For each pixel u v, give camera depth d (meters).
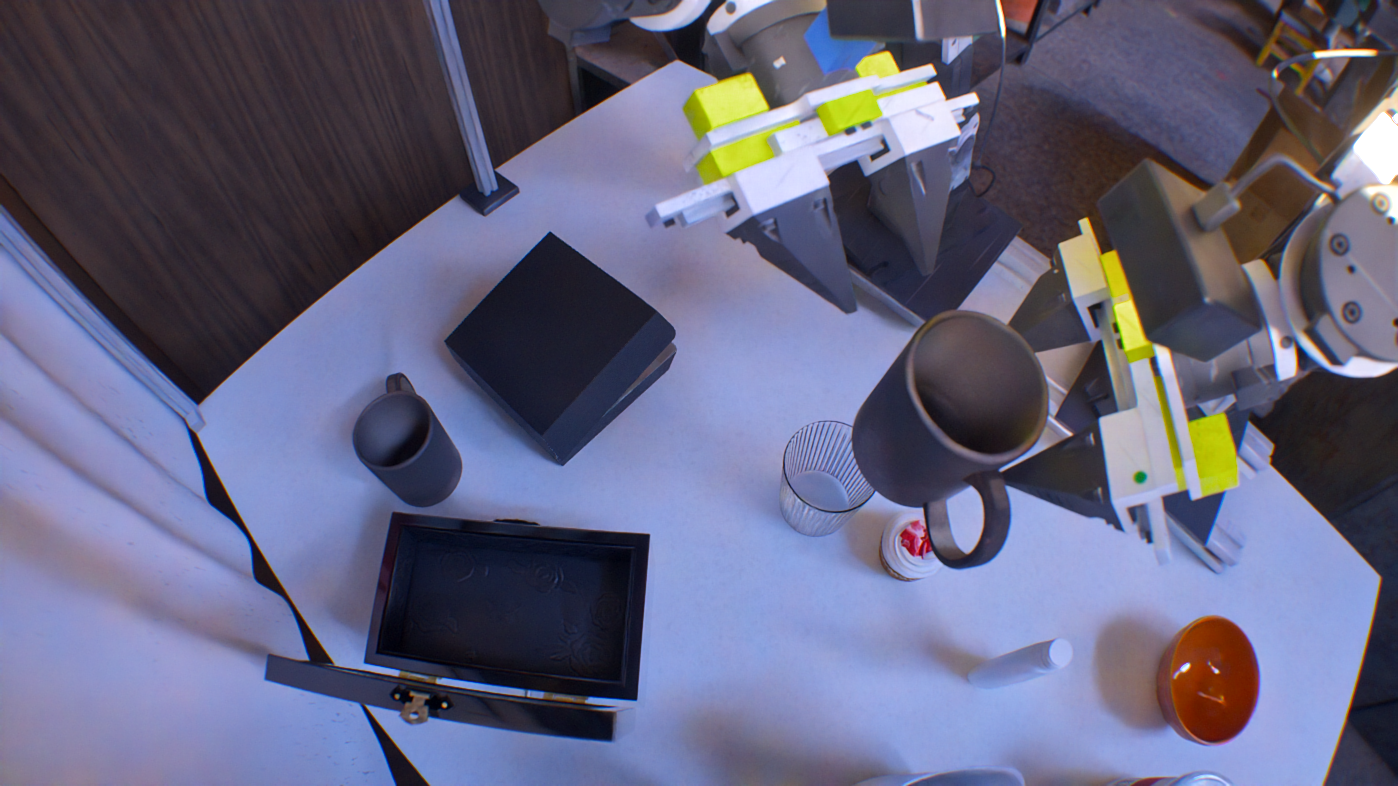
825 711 0.543
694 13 0.273
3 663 0.176
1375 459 0.795
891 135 0.306
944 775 0.451
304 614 0.580
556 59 1.351
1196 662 0.525
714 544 0.620
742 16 0.282
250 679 0.383
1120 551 0.601
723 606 0.591
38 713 0.181
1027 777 0.500
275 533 0.620
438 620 0.517
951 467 0.306
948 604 0.586
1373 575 0.556
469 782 0.511
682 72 0.978
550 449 0.606
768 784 0.513
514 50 1.252
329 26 0.917
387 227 1.326
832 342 0.727
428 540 0.547
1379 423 0.835
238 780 0.299
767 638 0.576
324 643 0.567
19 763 0.150
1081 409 0.632
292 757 0.377
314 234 1.187
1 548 0.207
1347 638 0.522
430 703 0.330
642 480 0.652
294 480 0.650
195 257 0.996
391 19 0.997
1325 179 0.196
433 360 0.721
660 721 0.541
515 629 0.515
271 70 0.891
